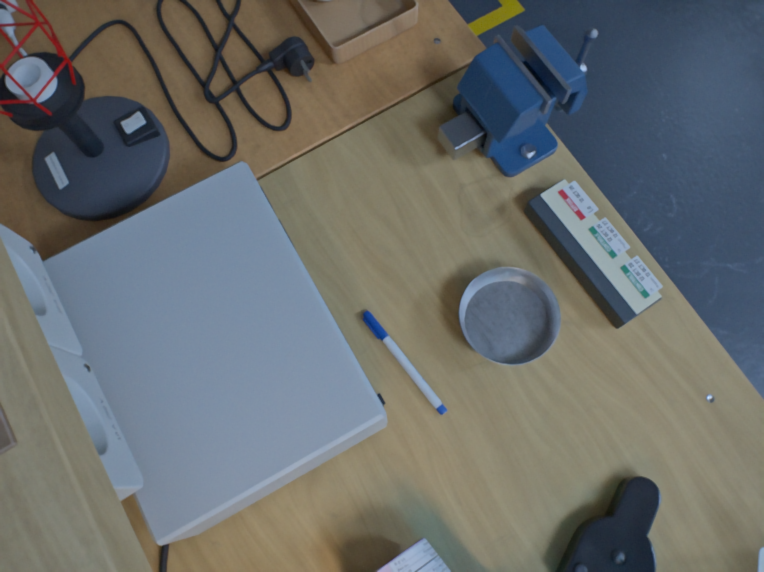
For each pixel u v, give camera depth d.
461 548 0.621
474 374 0.672
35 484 0.183
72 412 0.207
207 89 0.770
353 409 0.544
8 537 0.179
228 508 0.540
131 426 0.543
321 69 0.789
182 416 0.545
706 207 1.698
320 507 0.635
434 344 0.682
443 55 0.792
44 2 0.830
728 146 1.752
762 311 1.609
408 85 0.780
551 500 0.633
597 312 0.690
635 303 0.661
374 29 0.764
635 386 0.665
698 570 0.610
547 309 0.673
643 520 0.601
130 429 0.543
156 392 0.552
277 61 0.763
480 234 0.719
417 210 0.729
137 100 0.781
